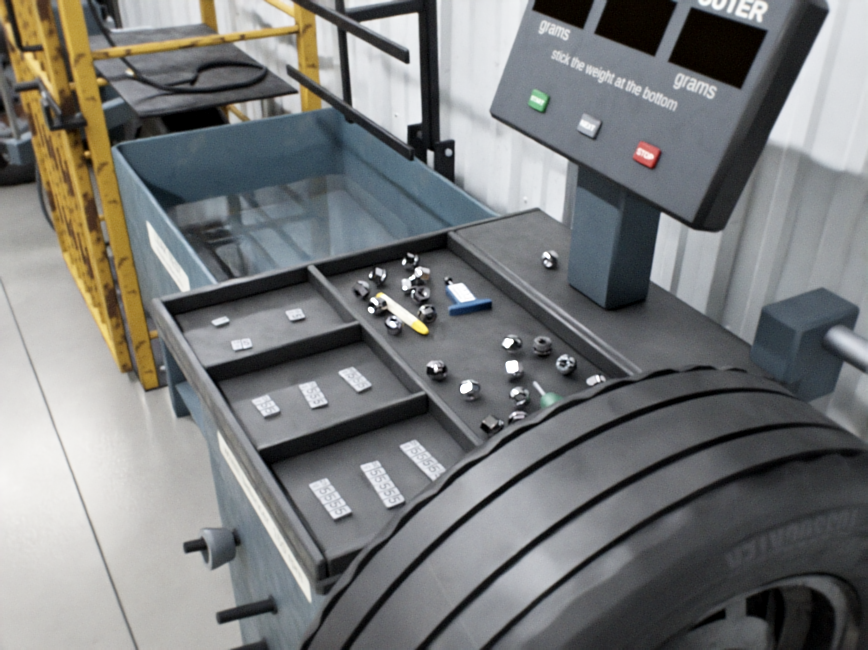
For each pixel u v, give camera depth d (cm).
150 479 213.5
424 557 68.1
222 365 108.4
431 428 102.4
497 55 169.8
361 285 124.8
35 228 321.1
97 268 221.8
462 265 133.9
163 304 119.3
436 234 136.5
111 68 237.0
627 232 112.2
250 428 102.1
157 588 186.3
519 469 68.8
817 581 78.3
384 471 95.7
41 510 204.7
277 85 226.4
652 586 61.6
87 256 242.2
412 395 102.9
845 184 111.5
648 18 99.9
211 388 103.7
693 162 94.4
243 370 110.3
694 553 62.4
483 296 126.6
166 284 181.0
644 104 100.0
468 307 122.4
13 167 345.1
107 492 209.7
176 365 224.0
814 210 117.5
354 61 224.2
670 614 63.2
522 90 116.6
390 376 110.6
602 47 105.5
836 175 113.1
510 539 64.9
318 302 124.9
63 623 178.8
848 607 84.6
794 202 119.6
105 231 319.5
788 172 118.5
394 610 66.7
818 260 118.3
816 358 105.9
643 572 61.4
